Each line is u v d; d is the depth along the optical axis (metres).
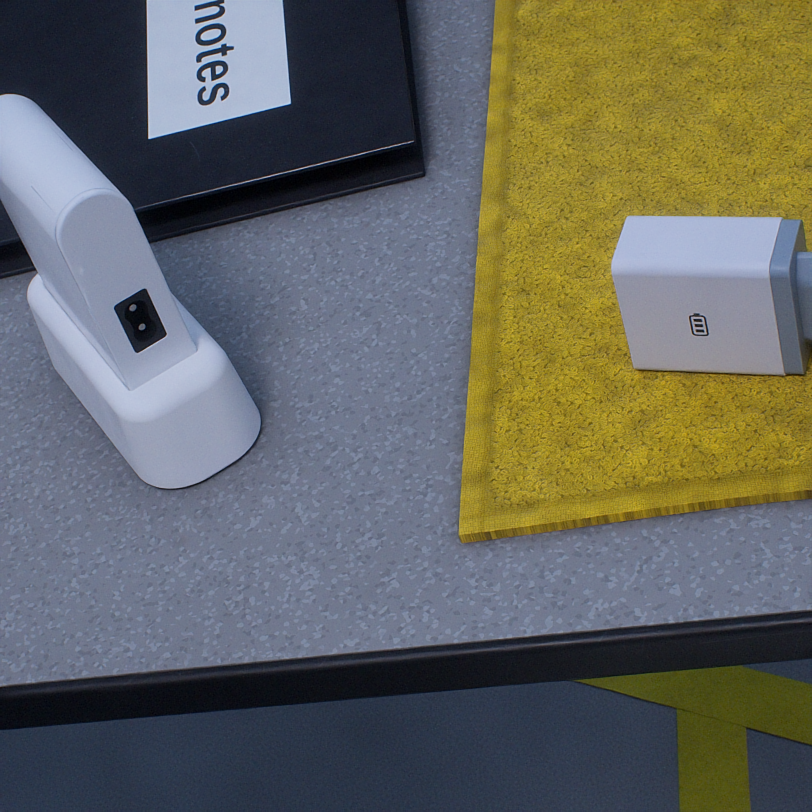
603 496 0.587
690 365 0.610
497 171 0.712
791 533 0.564
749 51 0.725
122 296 0.607
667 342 0.605
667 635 0.552
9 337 0.723
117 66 0.787
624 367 0.624
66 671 0.598
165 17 0.798
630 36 0.751
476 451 0.614
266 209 0.735
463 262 0.687
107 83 0.782
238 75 0.765
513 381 0.632
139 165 0.747
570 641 0.559
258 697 0.588
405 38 0.793
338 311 0.686
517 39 0.769
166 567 0.619
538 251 0.675
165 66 0.779
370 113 0.733
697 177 0.681
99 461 0.662
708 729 1.408
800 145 0.679
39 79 0.794
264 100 0.753
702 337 0.599
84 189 0.584
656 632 0.553
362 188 0.730
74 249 0.589
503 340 0.647
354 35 0.763
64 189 0.586
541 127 0.724
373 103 0.736
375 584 0.591
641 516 0.582
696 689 1.435
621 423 0.607
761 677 1.428
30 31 0.815
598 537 0.582
